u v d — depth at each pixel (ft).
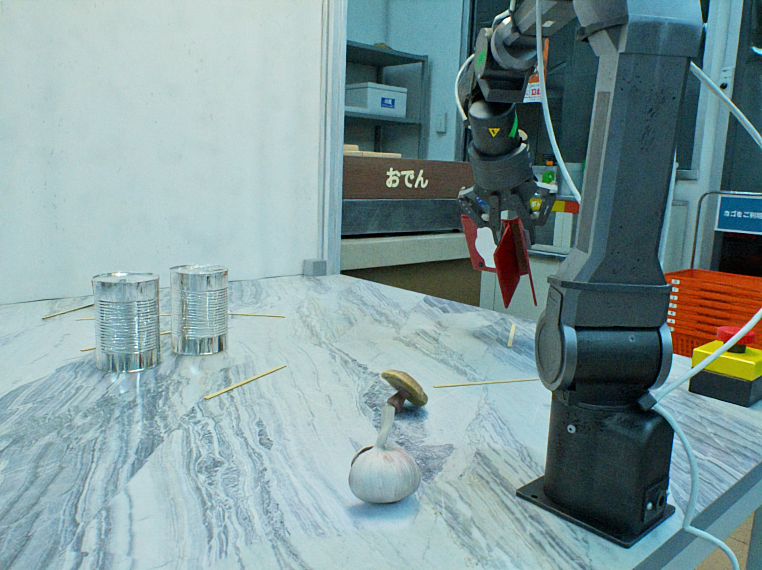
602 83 1.388
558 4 1.755
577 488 1.521
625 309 1.457
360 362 2.698
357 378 2.492
